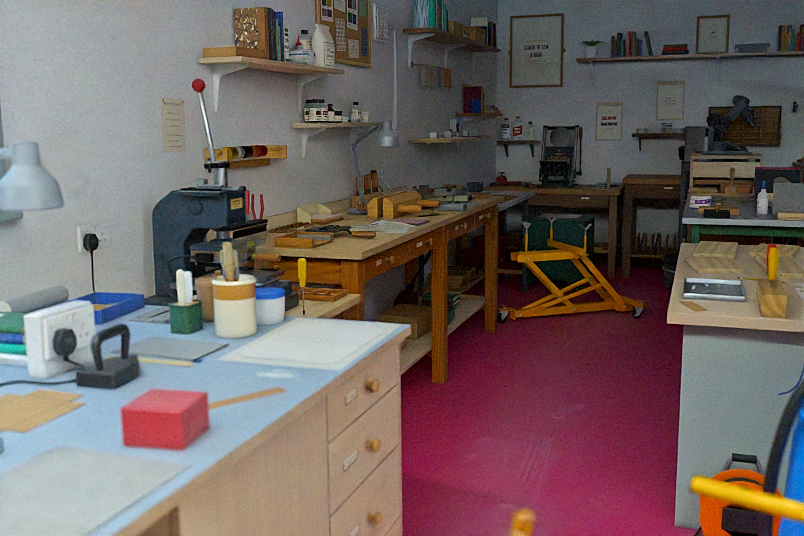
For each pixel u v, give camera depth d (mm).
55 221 2632
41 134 2560
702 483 1104
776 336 2655
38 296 2389
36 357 1750
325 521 1805
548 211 8065
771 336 2660
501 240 7121
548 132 7947
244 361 1869
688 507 2834
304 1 4174
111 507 1162
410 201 4477
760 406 2705
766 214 4261
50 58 2580
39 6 2528
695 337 2739
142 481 1245
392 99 5404
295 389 1672
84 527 1104
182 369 1816
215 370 1806
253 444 1431
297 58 3875
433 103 6218
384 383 2111
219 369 1813
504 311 5705
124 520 1128
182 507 1292
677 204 7660
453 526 2877
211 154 2990
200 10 3327
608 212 7878
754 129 7335
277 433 1577
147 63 3028
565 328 5576
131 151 2966
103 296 2456
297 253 3277
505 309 5707
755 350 2683
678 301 2824
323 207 4262
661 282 7095
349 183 4808
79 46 2697
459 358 4903
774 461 1412
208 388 1684
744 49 7092
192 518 1319
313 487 1740
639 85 7608
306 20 4204
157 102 3094
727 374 2723
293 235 3458
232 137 3596
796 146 7256
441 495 3116
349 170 4800
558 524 2883
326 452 1794
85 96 2734
